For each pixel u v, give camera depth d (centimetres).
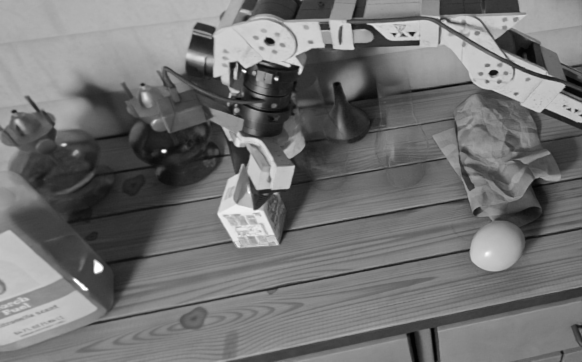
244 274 71.2
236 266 72.1
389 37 55.0
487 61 57.3
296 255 73.1
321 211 78.2
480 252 66.8
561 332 76.9
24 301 59.6
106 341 65.3
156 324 66.7
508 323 70.9
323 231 75.7
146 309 68.1
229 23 55.1
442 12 54.9
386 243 74.0
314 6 56.8
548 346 79.8
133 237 76.0
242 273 71.4
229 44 55.9
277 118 63.1
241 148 70.5
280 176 60.3
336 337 64.9
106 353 64.3
